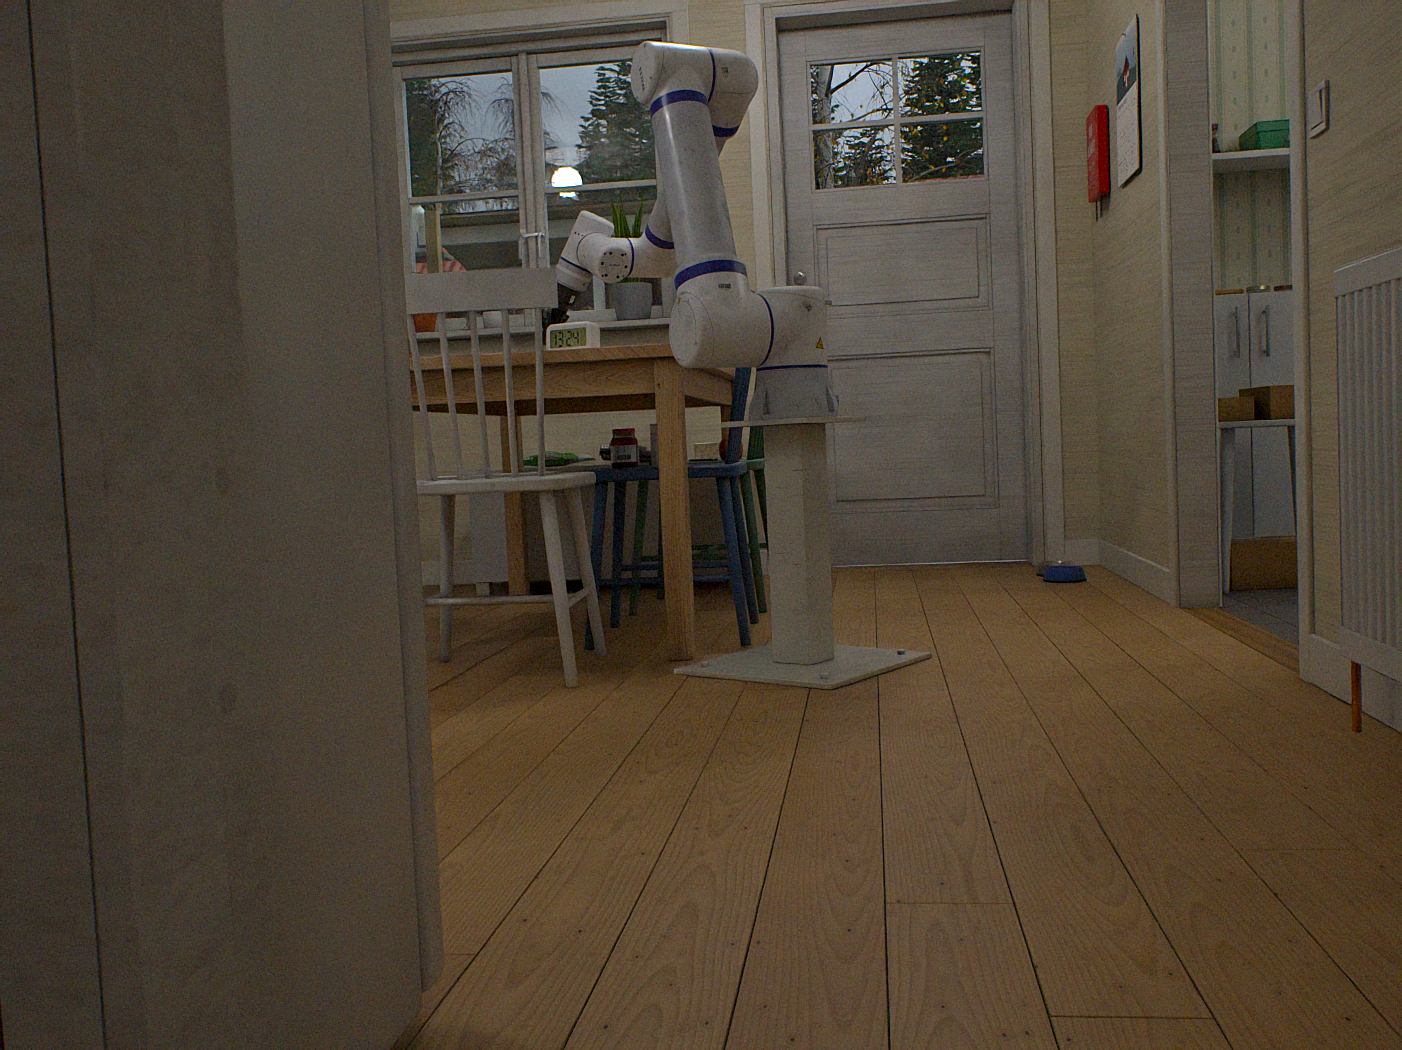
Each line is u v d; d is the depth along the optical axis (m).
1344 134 2.167
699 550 4.433
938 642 3.090
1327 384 2.292
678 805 1.793
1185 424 3.440
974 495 4.860
